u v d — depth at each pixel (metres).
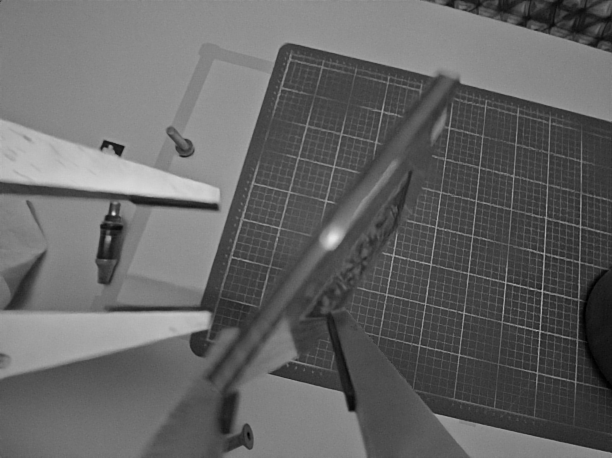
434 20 0.420
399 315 0.325
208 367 0.077
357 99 0.383
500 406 0.309
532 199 0.363
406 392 0.061
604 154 0.382
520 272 0.342
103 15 0.398
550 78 0.407
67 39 0.387
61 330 0.078
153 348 0.309
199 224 0.340
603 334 0.297
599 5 0.370
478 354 0.320
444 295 0.332
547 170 0.372
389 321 0.323
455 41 0.414
